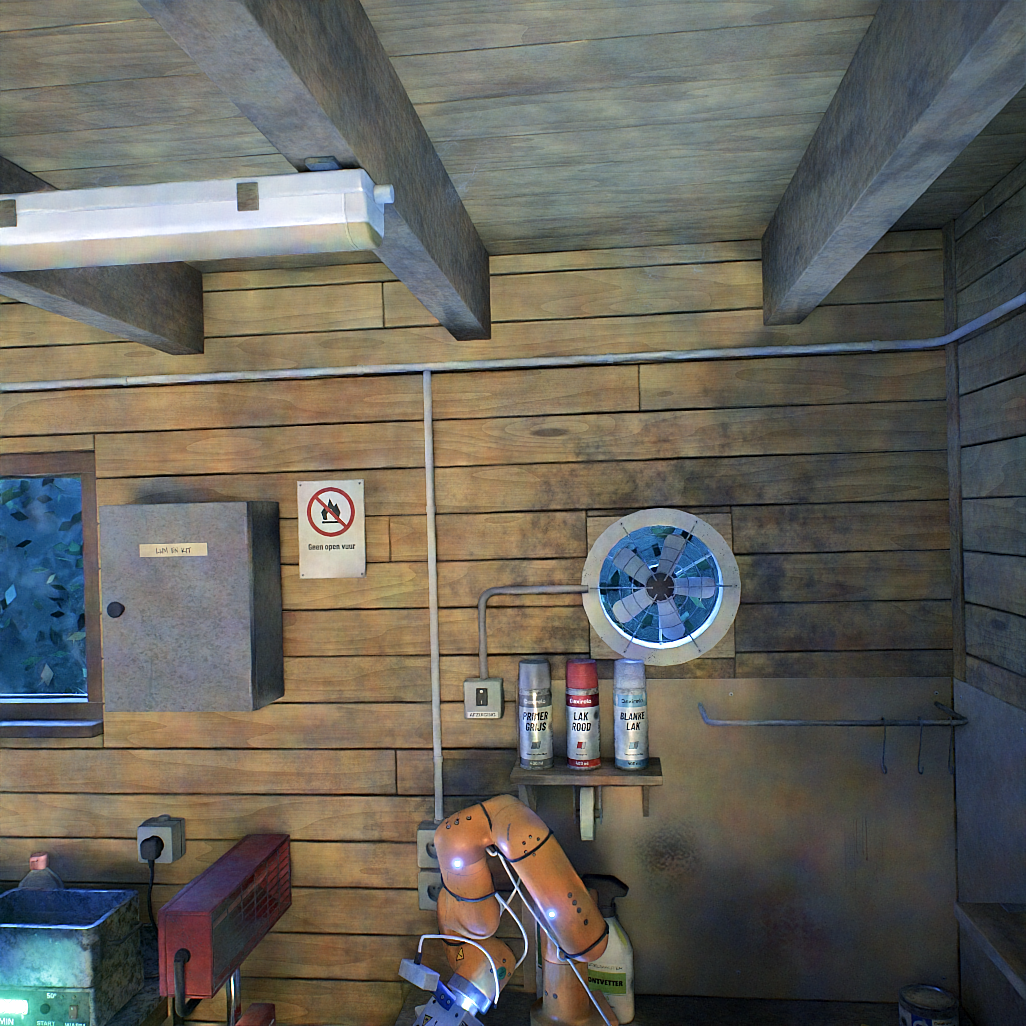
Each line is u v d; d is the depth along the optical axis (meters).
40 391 1.974
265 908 1.772
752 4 0.959
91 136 1.236
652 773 1.691
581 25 0.991
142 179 1.394
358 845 1.884
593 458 1.822
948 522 1.748
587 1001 1.578
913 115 0.866
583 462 1.842
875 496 1.761
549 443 1.832
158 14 0.641
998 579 1.543
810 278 1.424
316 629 1.890
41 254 0.967
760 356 1.786
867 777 1.759
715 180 1.465
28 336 1.957
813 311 1.773
